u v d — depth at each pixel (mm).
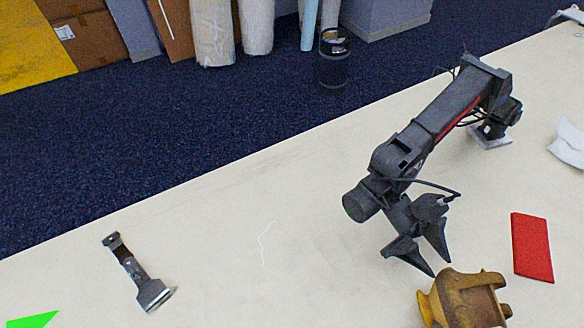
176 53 2684
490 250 720
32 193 1879
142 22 2579
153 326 636
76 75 2644
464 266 698
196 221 788
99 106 2379
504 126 873
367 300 658
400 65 2618
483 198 808
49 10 2318
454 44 2802
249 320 639
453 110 558
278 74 2580
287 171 881
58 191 1883
